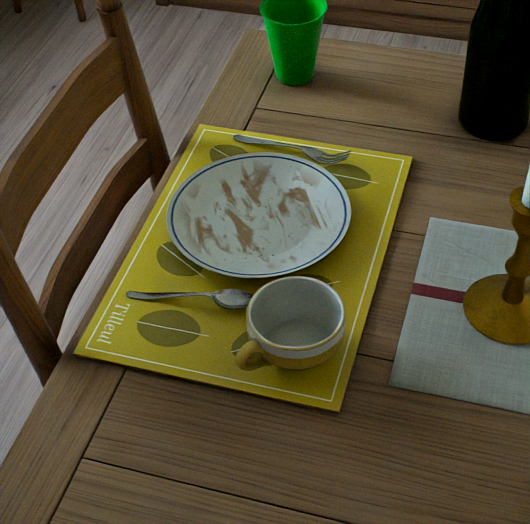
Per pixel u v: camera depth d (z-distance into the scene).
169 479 0.829
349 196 1.071
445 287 0.972
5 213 0.890
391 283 0.980
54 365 0.972
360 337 0.925
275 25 1.159
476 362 0.903
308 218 1.039
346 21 2.684
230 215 1.048
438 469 0.823
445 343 0.920
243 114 1.195
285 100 1.212
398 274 0.989
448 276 0.983
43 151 0.961
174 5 2.817
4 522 0.804
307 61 1.204
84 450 0.853
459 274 0.984
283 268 0.974
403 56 1.271
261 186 1.080
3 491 0.826
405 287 0.976
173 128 2.395
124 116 2.439
